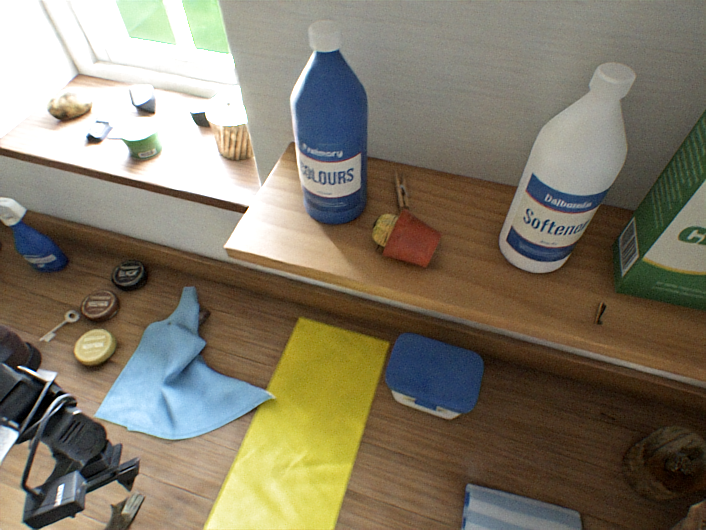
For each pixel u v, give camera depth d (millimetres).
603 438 881
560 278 545
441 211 611
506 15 479
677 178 441
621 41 465
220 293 1087
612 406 918
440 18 501
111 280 1112
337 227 595
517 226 514
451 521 799
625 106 513
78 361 985
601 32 464
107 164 901
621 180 586
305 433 890
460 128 599
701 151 408
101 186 977
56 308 1065
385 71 570
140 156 900
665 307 520
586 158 415
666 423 897
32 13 962
